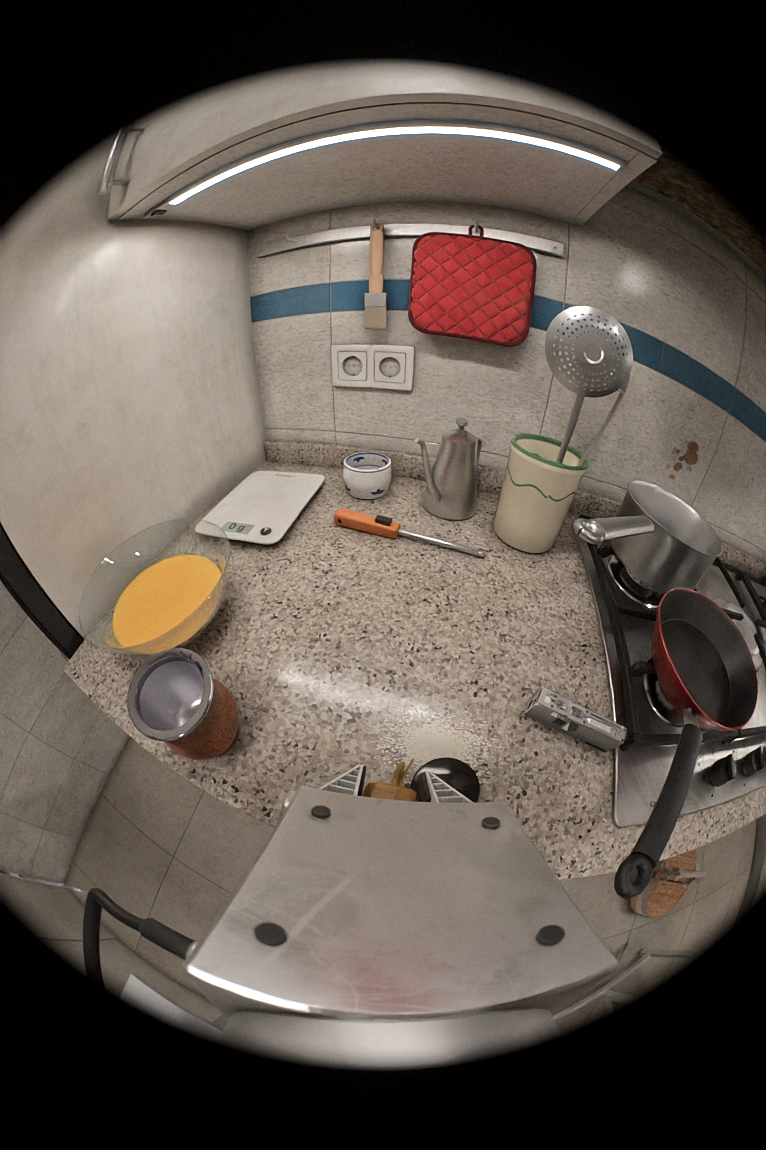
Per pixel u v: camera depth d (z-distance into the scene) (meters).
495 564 0.432
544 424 0.472
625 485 0.481
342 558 0.436
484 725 0.263
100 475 0.296
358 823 0.072
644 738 0.199
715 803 0.125
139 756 0.865
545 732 0.252
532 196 0.165
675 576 0.288
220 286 0.354
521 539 0.438
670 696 0.202
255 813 0.196
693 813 0.134
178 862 0.583
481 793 0.215
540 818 0.189
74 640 0.294
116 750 0.826
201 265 0.290
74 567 0.280
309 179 0.173
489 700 0.283
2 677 0.376
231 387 0.498
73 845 0.421
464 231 0.274
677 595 0.271
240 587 0.391
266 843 0.055
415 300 0.366
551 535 0.424
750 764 0.122
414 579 0.408
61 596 0.262
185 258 0.254
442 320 0.377
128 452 0.332
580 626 0.347
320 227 0.315
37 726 0.476
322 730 0.261
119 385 0.275
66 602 0.271
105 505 0.316
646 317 0.265
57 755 0.529
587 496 0.514
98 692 0.253
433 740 0.255
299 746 0.248
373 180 0.188
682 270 0.157
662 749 0.204
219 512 0.493
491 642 0.335
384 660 0.320
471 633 0.345
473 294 0.335
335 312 0.436
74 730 0.635
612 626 0.316
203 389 0.433
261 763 0.232
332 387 0.542
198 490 0.500
